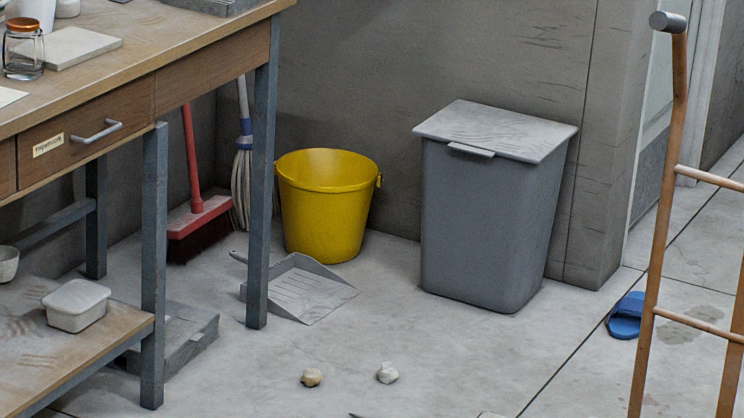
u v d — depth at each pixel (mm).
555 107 4225
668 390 3904
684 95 2815
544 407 3793
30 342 3416
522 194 4036
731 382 2957
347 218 4339
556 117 4233
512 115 4231
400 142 4478
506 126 4156
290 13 4502
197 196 4367
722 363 4043
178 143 4592
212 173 4806
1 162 2946
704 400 3873
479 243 4148
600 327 4173
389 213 4574
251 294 4007
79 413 3641
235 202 4545
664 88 4687
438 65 4342
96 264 4210
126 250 4400
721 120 5168
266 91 3782
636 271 4486
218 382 3800
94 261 4209
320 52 4500
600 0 4069
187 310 3977
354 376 3866
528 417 3748
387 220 4585
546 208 4177
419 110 4416
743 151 5362
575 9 4107
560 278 4390
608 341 4108
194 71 3467
